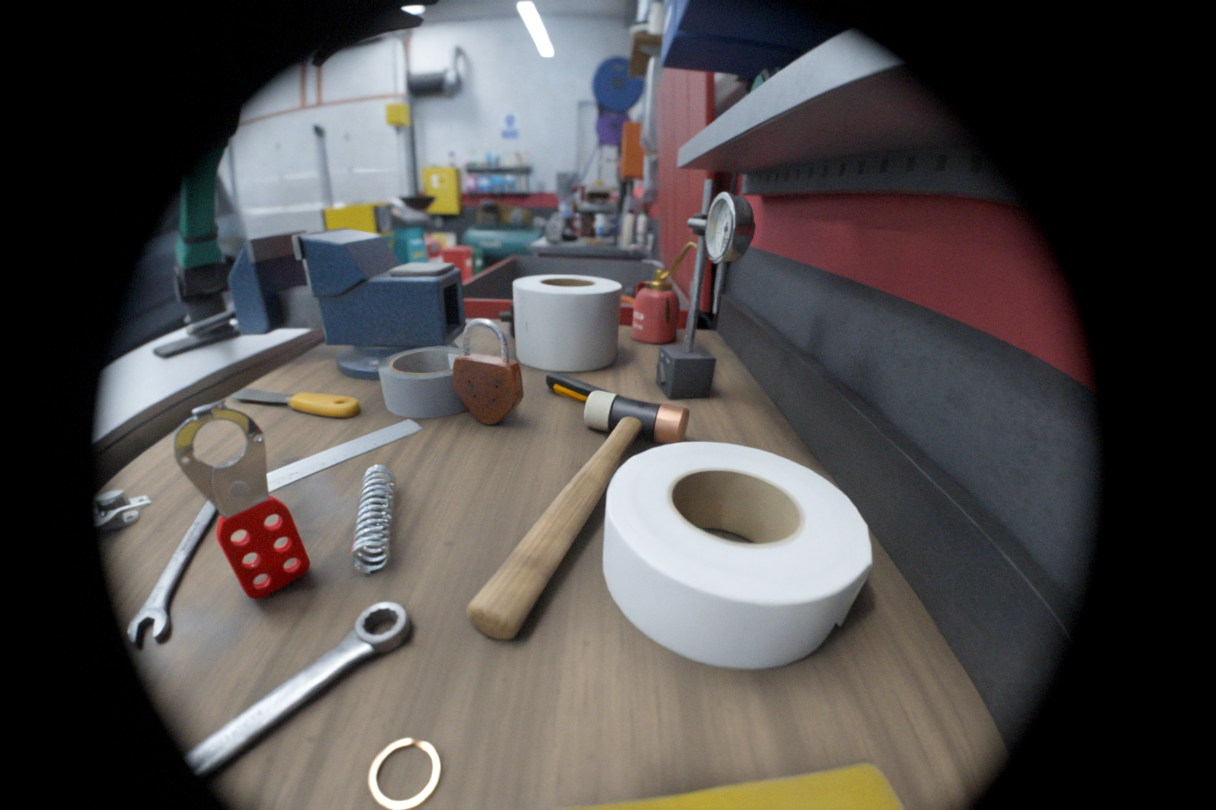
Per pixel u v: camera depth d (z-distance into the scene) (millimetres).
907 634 246
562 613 254
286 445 403
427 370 529
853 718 202
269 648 218
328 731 185
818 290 492
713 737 195
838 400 390
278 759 170
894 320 352
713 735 196
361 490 317
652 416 420
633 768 182
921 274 315
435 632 238
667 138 1202
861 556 227
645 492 270
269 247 515
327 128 6449
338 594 255
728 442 448
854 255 413
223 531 217
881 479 321
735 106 336
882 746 189
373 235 572
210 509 304
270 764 167
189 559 267
